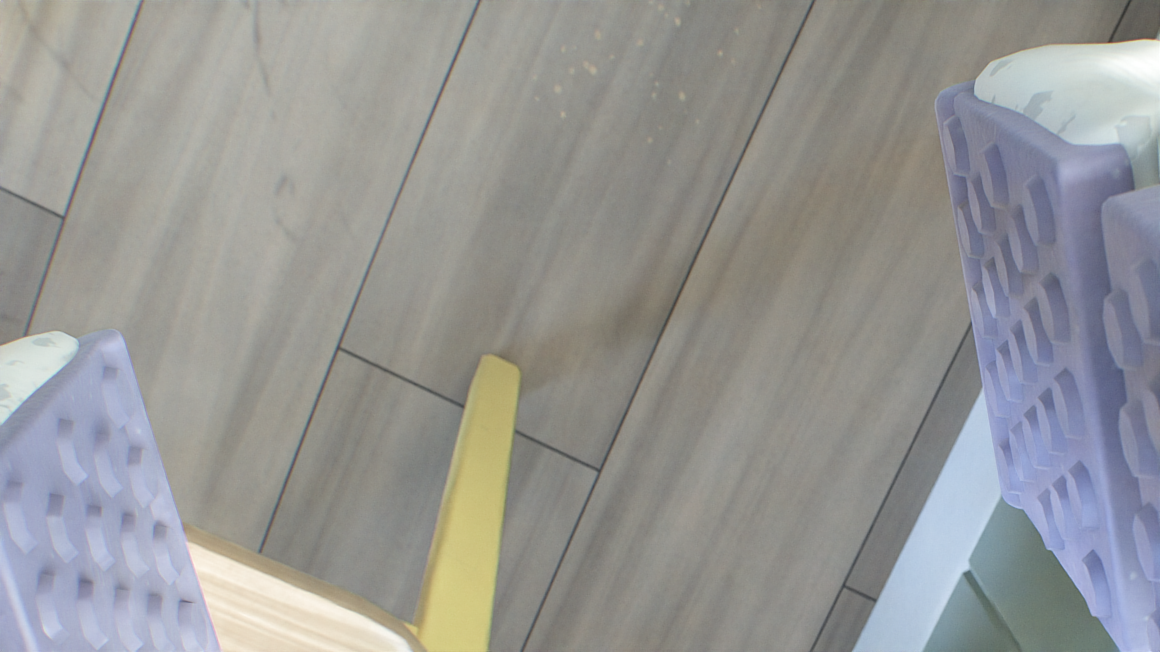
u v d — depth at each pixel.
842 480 1.172
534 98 1.037
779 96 1.071
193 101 0.988
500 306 1.077
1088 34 1.102
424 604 0.749
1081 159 0.077
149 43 0.970
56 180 0.984
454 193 1.046
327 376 1.066
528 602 1.151
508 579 1.142
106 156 0.987
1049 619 0.989
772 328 1.124
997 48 1.092
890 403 1.161
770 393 1.139
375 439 1.088
